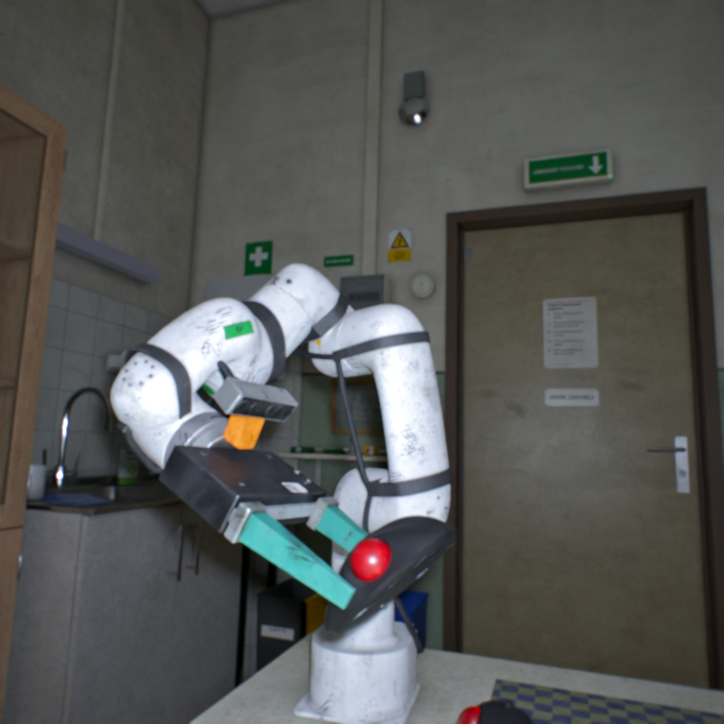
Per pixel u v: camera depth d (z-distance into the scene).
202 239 2.918
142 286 2.560
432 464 0.634
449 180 2.538
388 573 0.421
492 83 2.541
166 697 1.742
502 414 2.423
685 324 2.251
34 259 1.514
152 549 1.695
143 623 1.652
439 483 0.633
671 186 2.239
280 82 2.908
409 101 2.600
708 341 2.112
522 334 2.446
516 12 2.554
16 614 1.487
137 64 2.556
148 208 2.608
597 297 2.371
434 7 2.690
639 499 2.212
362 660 0.657
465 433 2.461
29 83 2.022
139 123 2.561
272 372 0.650
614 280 2.359
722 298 2.125
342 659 0.660
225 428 0.570
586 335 2.361
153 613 1.694
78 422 2.192
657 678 2.107
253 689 0.733
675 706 0.721
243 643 2.190
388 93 2.700
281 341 0.644
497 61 2.549
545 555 2.289
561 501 2.300
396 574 0.419
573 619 2.224
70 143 2.190
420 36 2.691
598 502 2.256
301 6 2.936
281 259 2.753
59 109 2.144
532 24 2.522
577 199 2.348
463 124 2.556
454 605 2.260
